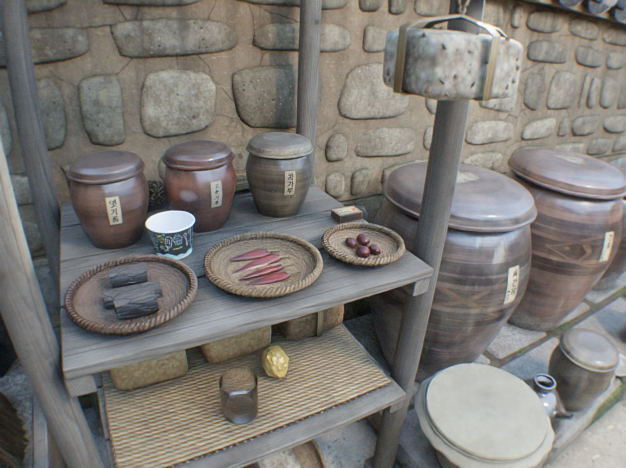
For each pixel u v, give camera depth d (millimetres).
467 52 509
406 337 972
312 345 1123
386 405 975
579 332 1322
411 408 1370
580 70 1968
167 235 794
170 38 1071
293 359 1073
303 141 967
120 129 1109
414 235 1182
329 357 1085
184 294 706
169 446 823
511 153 1954
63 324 635
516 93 1791
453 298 1159
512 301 1208
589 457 1285
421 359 1341
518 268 1172
